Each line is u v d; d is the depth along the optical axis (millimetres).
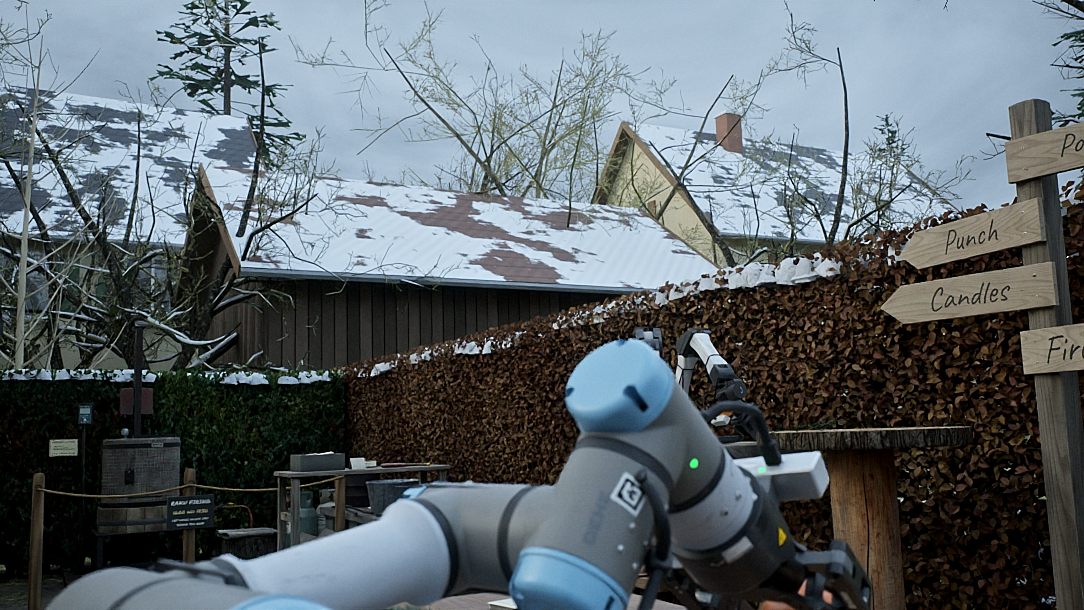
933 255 2948
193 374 8429
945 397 3244
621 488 515
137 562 7660
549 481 5659
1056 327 2523
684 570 682
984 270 3064
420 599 552
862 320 3518
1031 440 3151
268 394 9049
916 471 3288
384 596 523
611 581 490
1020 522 2975
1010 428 3008
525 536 521
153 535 8306
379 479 7370
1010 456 3038
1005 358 3056
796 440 2656
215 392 8491
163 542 8304
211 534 8345
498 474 6167
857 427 3528
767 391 4194
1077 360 2459
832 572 611
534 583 488
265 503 8563
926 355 3253
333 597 496
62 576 7670
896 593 2710
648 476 525
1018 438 2983
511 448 6041
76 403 7931
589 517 504
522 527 524
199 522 5516
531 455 5809
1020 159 2644
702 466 567
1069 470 2514
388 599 527
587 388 552
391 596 527
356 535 529
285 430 8748
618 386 537
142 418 8345
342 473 5122
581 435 555
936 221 3225
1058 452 2541
